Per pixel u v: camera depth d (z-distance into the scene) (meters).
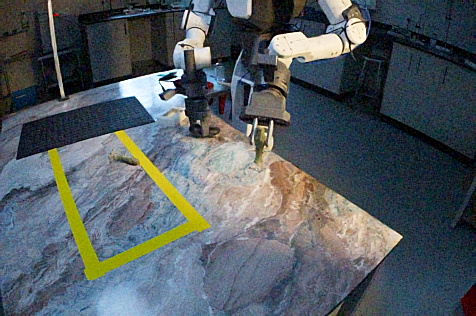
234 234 0.681
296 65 3.709
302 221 0.721
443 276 1.355
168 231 0.681
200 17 1.071
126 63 3.720
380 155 2.428
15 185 0.789
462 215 1.579
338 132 2.756
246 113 0.698
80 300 0.505
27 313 0.452
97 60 3.455
